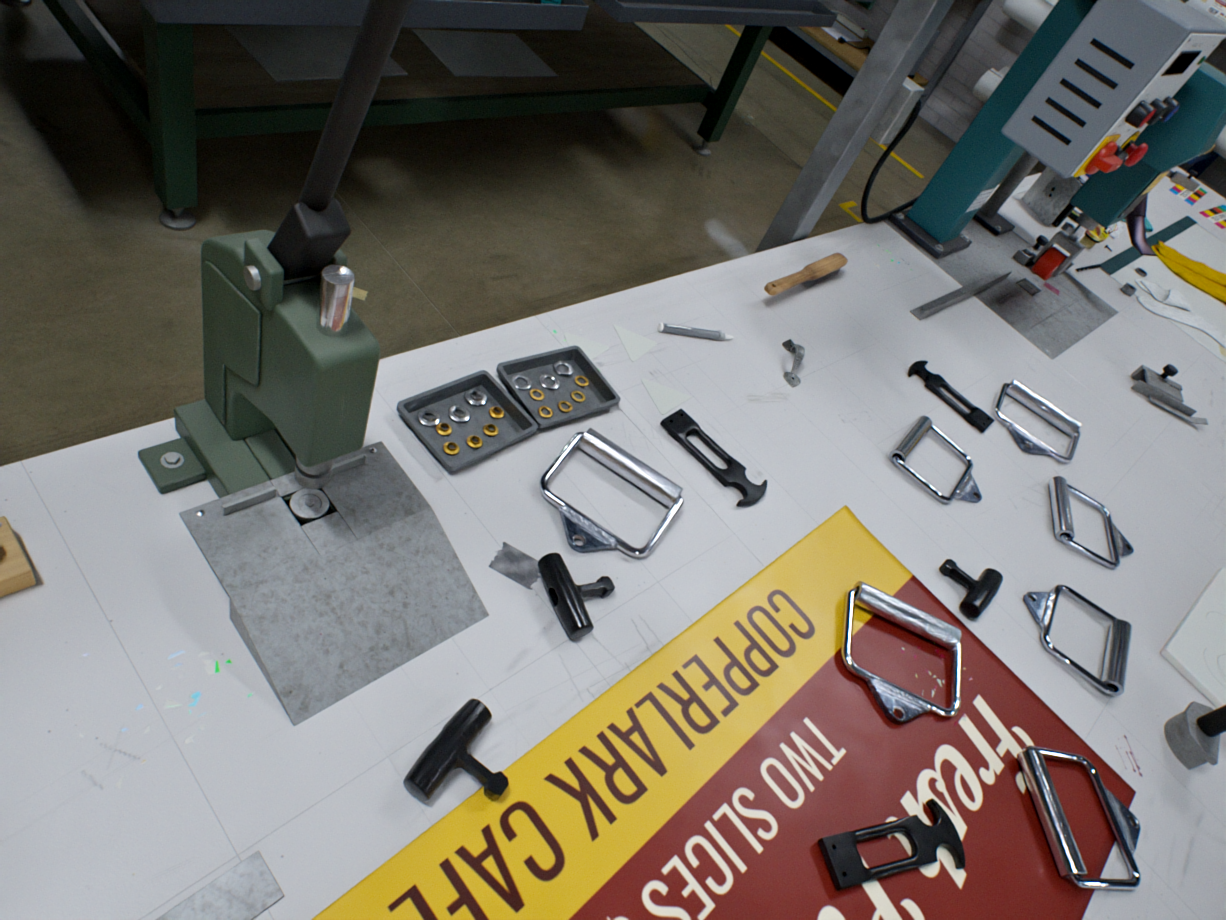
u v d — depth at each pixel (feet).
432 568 2.512
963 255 5.726
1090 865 2.725
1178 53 3.602
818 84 15.925
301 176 8.289
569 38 10.808
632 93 10.403
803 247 4.948
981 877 2.552
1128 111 3.791
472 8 6.288
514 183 9.628
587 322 3.710
